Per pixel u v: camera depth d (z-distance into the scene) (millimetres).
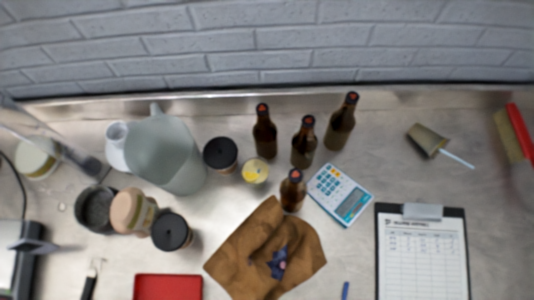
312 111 842
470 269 669
